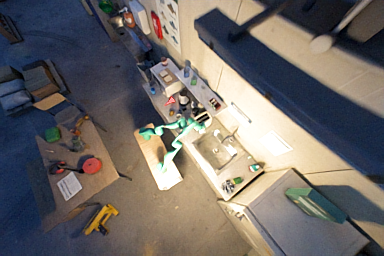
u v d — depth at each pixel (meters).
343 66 0.798
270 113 1.332
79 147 2.373
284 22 0.862
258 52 0.609
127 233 2.557
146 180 2.856
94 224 2.325
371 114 0.487
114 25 3.505
